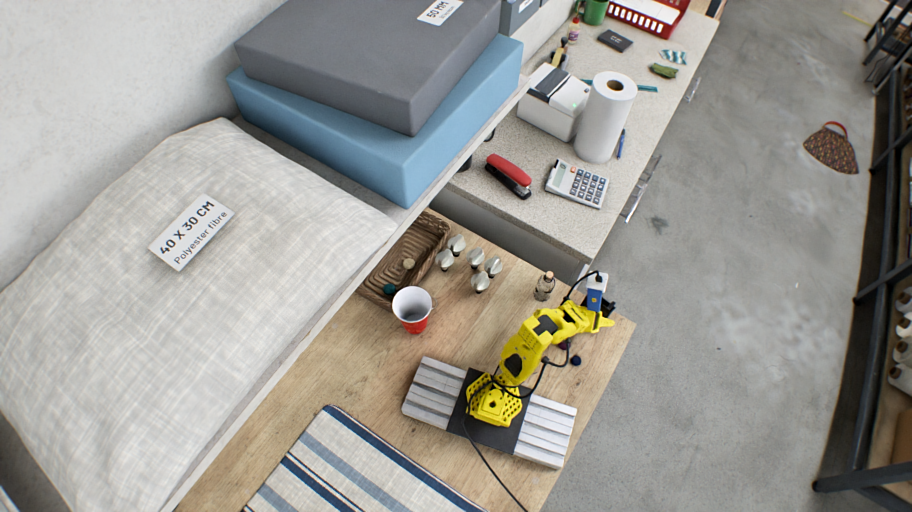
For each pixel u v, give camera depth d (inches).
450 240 43.16
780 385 72.11
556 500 64.11
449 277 43.30
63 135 16.53
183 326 13.96
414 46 19.27
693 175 95.08
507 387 33.46
